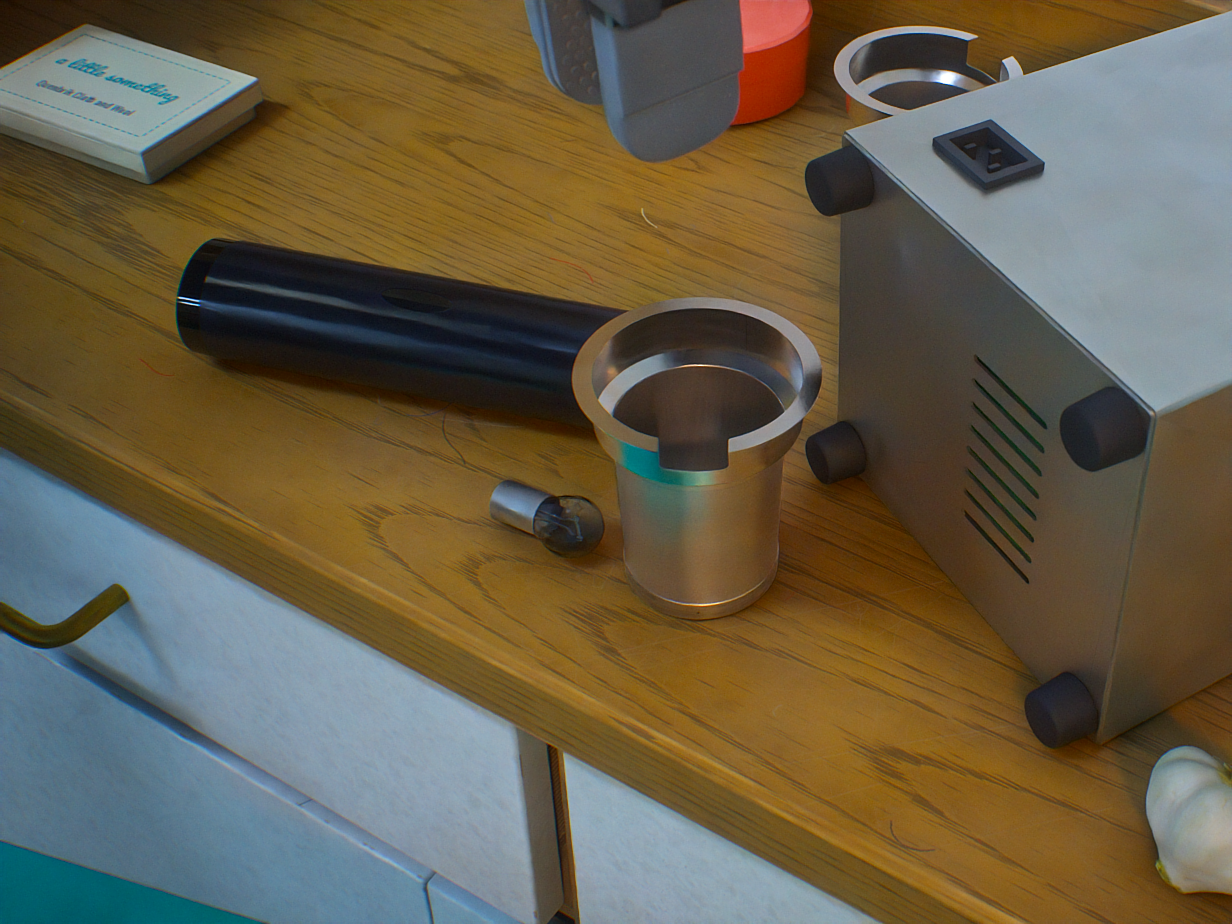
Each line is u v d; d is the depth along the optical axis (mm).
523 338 643
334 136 825
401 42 901
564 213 786
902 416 608
